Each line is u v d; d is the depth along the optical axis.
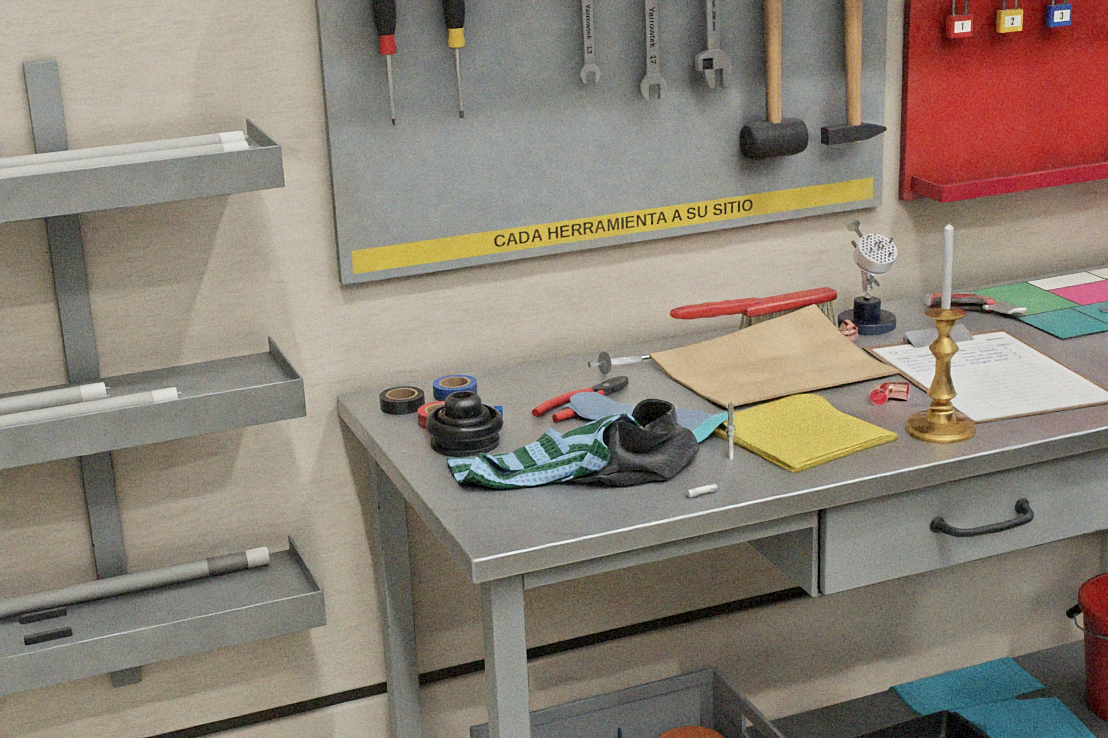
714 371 2.371
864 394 2.278
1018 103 2.633
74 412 2.052
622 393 2.318
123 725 2.399
